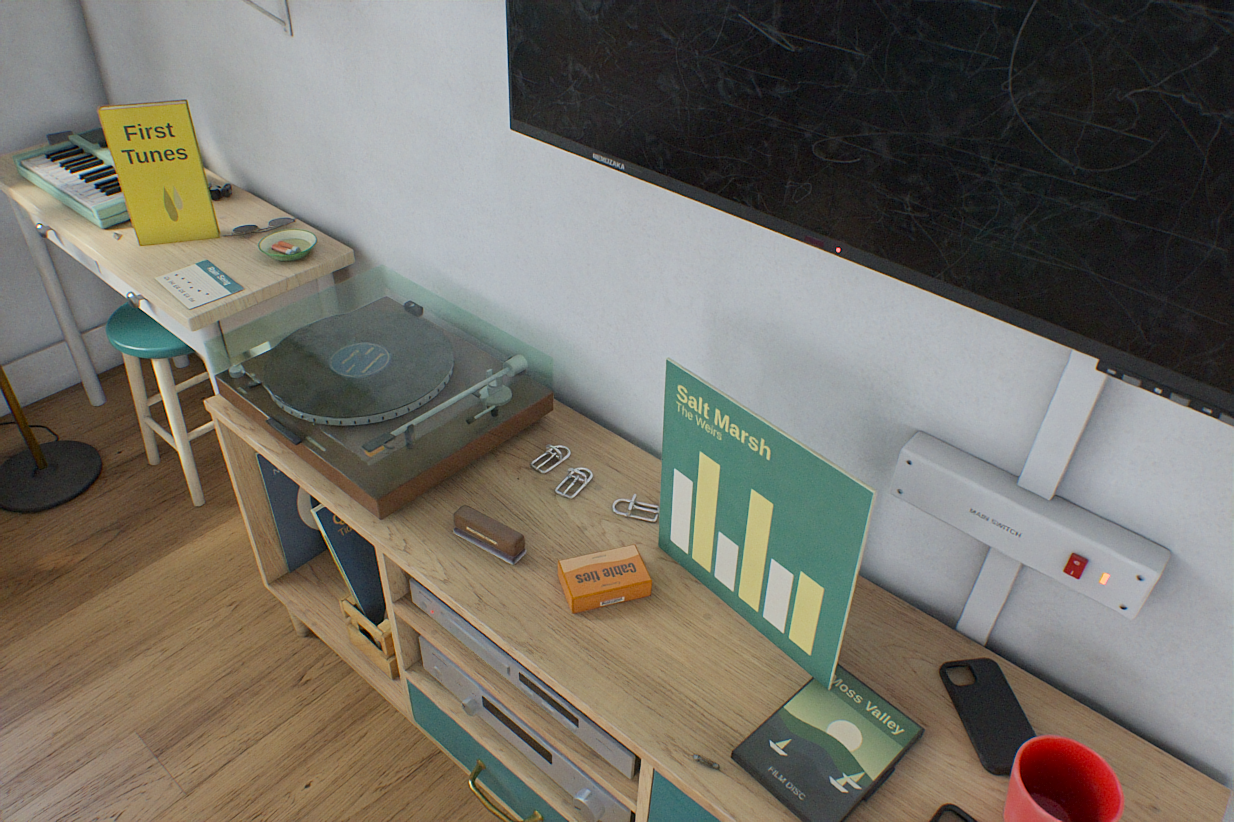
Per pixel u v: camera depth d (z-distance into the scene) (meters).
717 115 0.997
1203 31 0.668
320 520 1.531
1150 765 1.031
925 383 1.063
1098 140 0.752
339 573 1.807
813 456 0.946
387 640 1.551
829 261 1.074
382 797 1.616
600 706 1.071
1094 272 0.805
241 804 1.593
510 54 1.163
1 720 1.699
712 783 0.999
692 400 1.080
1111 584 0.963
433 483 1.319
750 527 1.083
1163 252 0.759
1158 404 0.892
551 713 1.200
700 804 0.997
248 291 1.624
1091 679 1.097
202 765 1.649
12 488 2.166
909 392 1.084
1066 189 0.788
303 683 1.797
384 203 1.651
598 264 1.345
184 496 2.198
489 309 1.584
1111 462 0.953
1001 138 0.805
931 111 0.836
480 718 1.401
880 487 1.182
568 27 1.079
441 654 1.382
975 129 0.817
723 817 0.976
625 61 1.046
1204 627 0.966
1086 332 0.835
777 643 1.131
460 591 1.201
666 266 1.255
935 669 1.129
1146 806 0.991
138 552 2.050
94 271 1.916
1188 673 1.004
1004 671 1.130
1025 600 1.110
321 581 1.789
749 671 1.118
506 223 1.444
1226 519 0.898
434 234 1.591
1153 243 0.761
